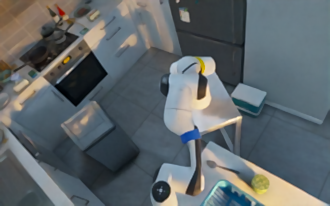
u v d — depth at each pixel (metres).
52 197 1.409
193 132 0.811
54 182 1.474
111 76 2.941
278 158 2.000
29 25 2.482
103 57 2.716
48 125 2.506
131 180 2.266
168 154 2.314
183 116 0.819
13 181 1.572
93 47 2.550
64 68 2.382
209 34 2.086
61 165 2.268
